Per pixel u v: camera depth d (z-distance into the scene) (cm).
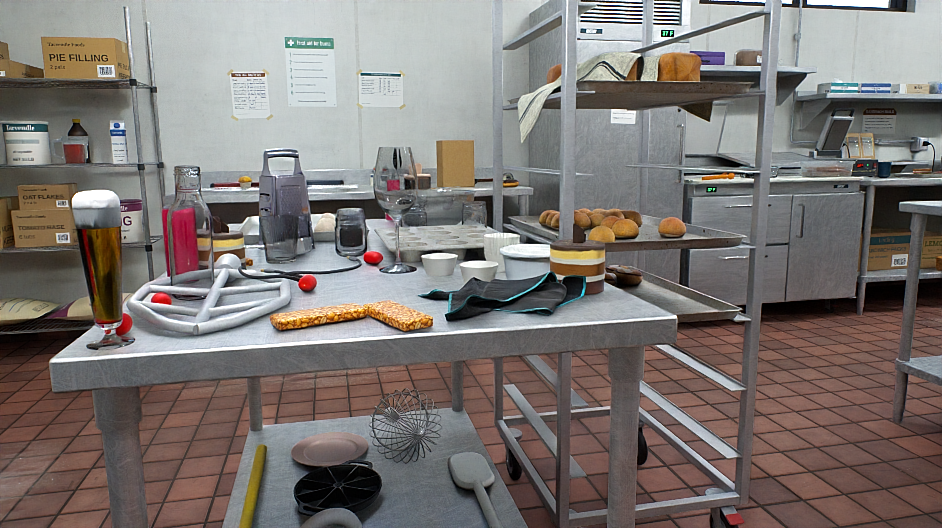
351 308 86.7
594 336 84.8
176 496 214.8
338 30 404.1
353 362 78.5
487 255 119.7
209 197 331.5
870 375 320.8
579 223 198.2
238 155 403.4
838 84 457.0
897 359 263.3
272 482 175.5
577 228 101.4
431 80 421.2
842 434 255.8
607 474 226.4
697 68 166.8
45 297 393.0
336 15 402.4
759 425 264.7
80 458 242.1
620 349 89.6
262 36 395.3
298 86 404.1
